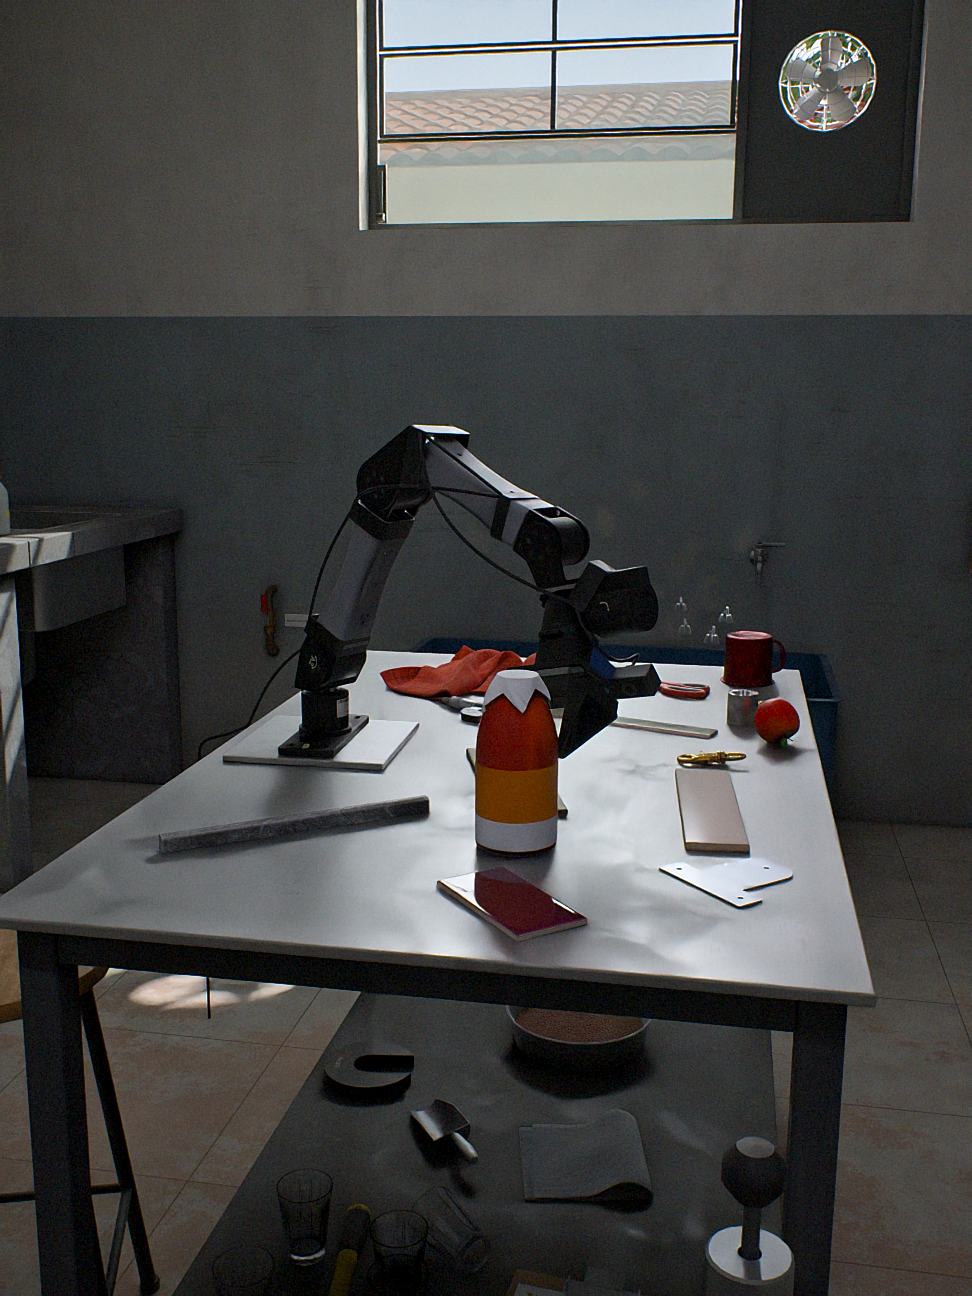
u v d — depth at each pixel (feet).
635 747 5.712
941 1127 7.435
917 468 12.059
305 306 12.824
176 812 4.780
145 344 13.202
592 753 5.611
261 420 13.131
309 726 5.617
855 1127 7.427
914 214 11.665
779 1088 7.839
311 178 12.572
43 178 13.064
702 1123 6.401
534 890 3.998
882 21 11.731
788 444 12.230
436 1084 6.741
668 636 12.791
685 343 12.226
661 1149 6.177
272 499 13.271
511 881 4.070
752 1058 7.032
